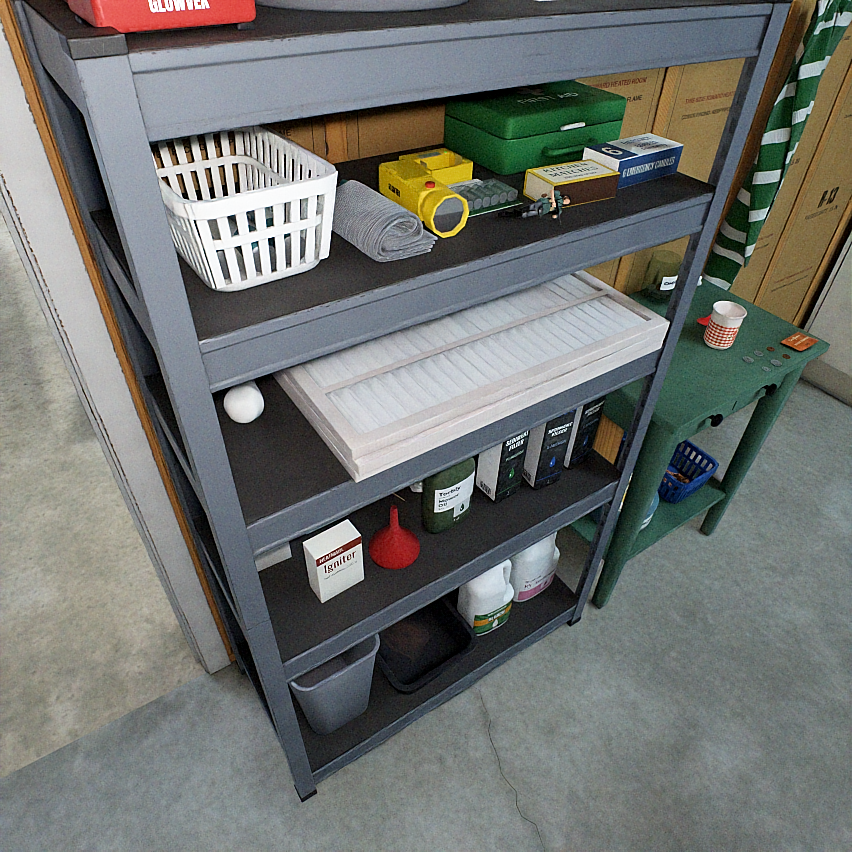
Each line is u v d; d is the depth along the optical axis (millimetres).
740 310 1461
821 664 1679
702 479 1790
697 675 1651
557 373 973
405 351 1012
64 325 910
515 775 1454
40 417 2369
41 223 817
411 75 566
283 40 486
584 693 1609
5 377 2552
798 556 1957
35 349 2708
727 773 1464
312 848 1330
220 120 496
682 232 955
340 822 1370
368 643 1338
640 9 671
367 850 1330
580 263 861
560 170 884
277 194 614
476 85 607
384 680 1521
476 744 1506
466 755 1486
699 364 1442
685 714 1571
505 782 1442
